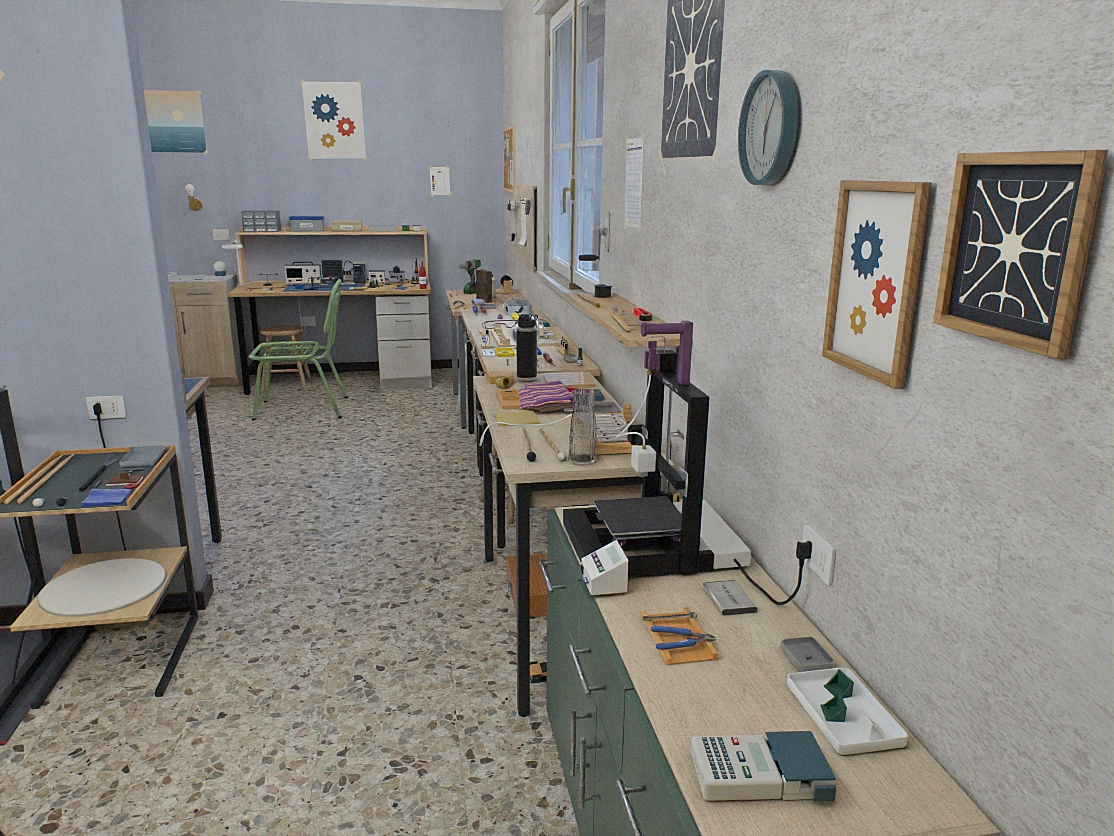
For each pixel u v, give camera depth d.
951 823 1.127
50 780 2.173
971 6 1.118
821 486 1.592
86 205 2.566
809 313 1.609
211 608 3.026
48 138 2.493
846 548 1.509
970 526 1.168
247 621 2.942
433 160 6.228
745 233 1.894
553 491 2.281
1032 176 1.005
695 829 1.115
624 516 1.899
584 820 1.842
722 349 2.065
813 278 1.587
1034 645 1.056
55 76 2.449
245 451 4.700
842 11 1.441
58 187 2.537
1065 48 0.964
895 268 1.295
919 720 1.309
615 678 1.481
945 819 1.134
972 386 1.150
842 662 1.496
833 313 1.480
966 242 1.129
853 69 1.415
